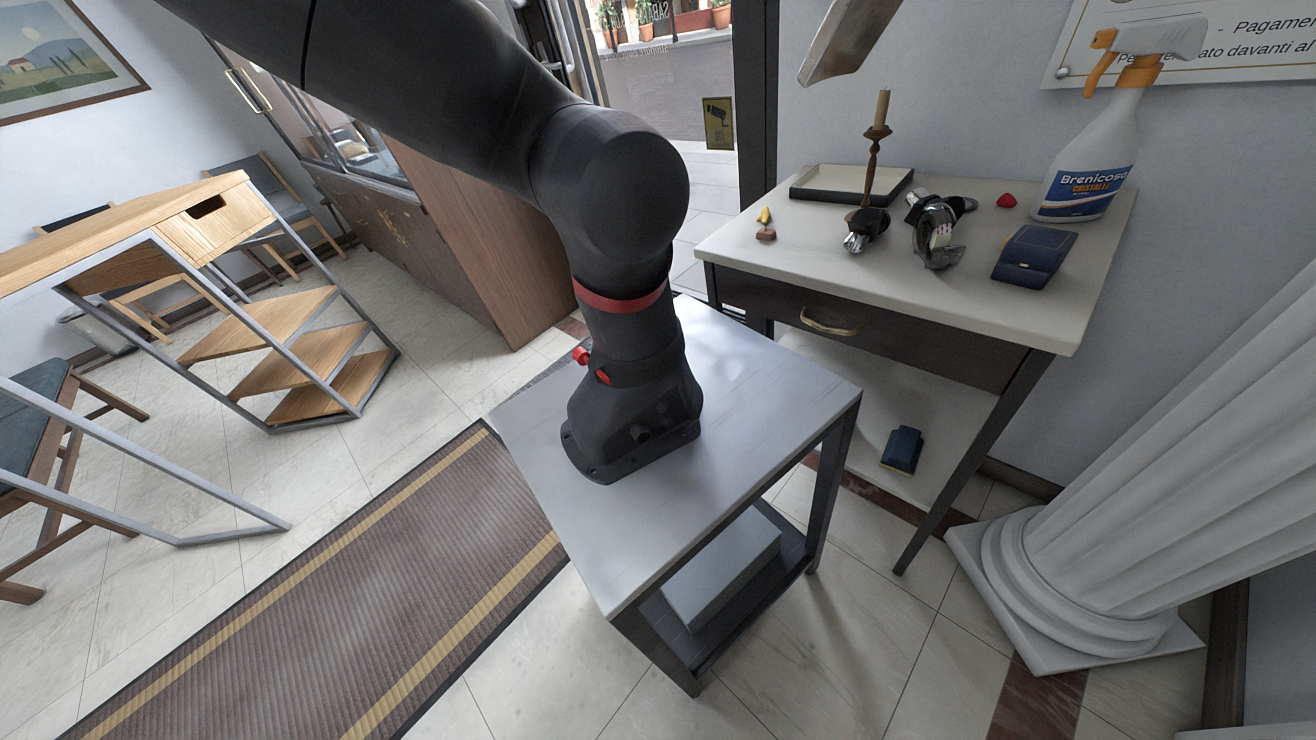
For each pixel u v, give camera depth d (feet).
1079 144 1.689
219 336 5.616
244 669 3.767
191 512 5.441
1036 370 1.566
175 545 4.991
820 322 2.177
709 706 2.905
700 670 2.711
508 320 6.249
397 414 6.045
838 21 1.452
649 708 2.966
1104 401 2.674
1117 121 1.592
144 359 9.458
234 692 3.637
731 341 2.176
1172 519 1.854
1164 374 2.374
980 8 1.987
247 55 0.743
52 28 8.093
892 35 2.271
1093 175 1.708
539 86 1.067
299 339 6.658
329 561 4.424
